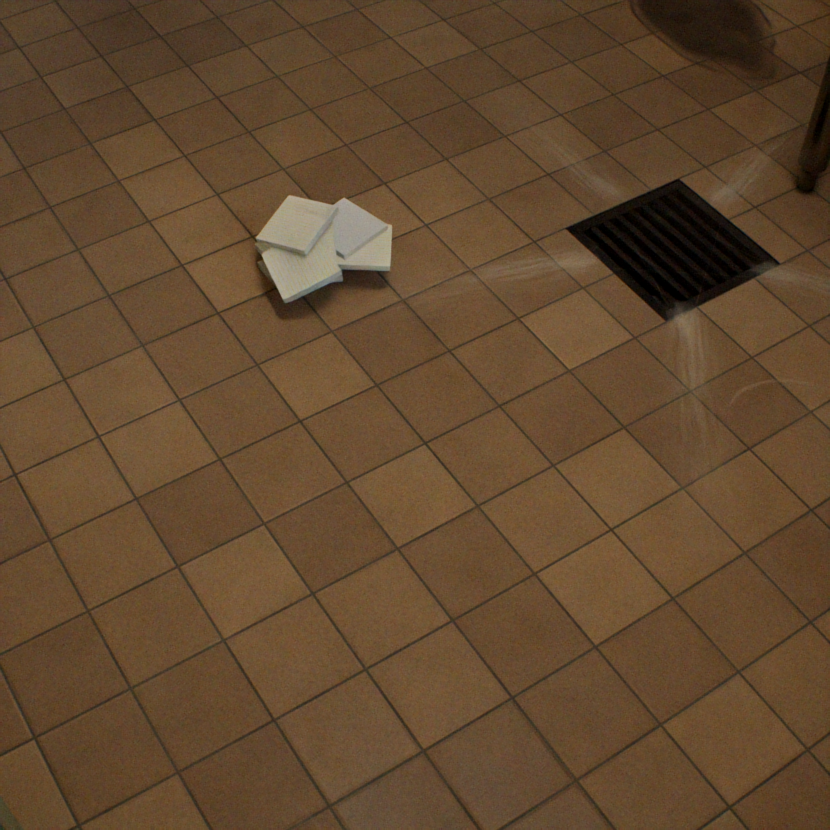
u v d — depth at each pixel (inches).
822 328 55.30
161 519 47.87
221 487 48.95
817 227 60.01
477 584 46.09
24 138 64.05
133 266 57.43
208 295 56.17
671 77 68.44
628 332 54.92
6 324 54.85
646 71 68.78
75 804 40.02
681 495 48.93
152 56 69.21
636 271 57.74
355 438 50.70
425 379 52.90
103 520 47.79
